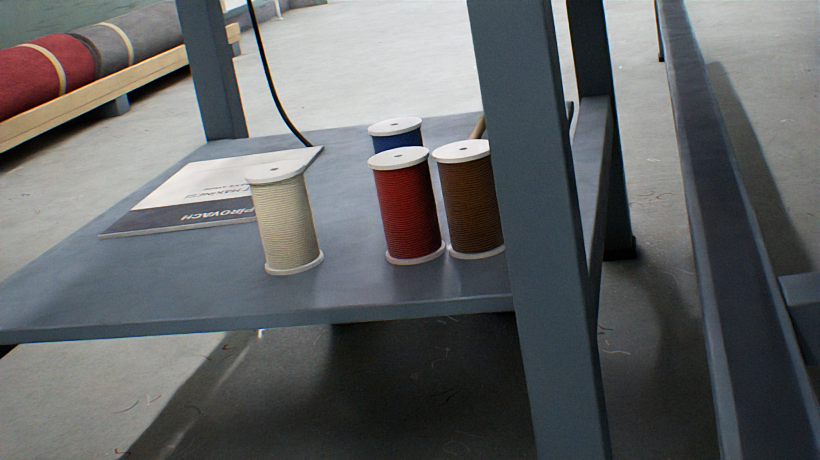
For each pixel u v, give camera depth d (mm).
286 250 660
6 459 886
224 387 971
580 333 533
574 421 548
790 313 534
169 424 912
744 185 730
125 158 2069
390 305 590
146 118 2489
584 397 543
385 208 645
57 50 2431
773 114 1629
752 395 450
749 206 686
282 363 1006
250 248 727
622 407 825
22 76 2250
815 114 1590
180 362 1043
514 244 525
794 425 421
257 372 994
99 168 2015
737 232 644
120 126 2438
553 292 529
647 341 933
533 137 507
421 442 820
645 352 912
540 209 517
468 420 844
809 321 533
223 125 1166
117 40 2708
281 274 663
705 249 625
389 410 880
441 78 2391
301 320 602
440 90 2251
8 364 1101
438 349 985
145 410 946
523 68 499
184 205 853
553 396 546
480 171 629
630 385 859
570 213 516
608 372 887
